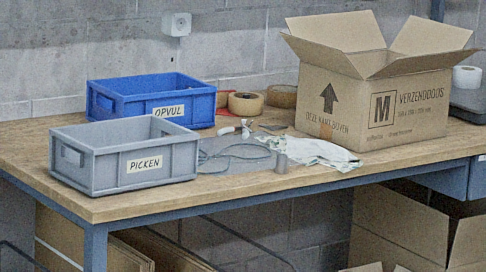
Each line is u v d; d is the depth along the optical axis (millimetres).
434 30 3742
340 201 4423
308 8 4115
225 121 3679
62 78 3625
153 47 3787
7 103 3540
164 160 3072
